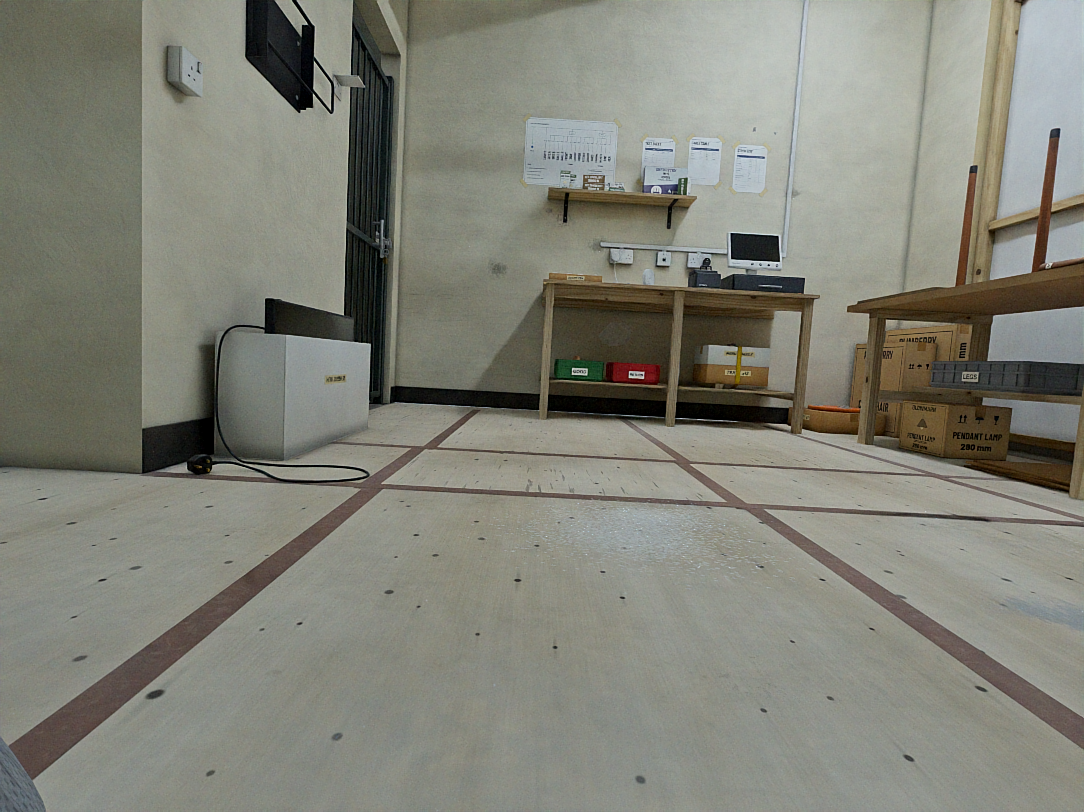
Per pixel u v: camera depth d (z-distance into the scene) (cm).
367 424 246.3
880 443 302.6
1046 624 80.6
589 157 374.4
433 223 377.4
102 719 49.2
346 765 45.5
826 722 54.7
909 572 99.4
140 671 56.6
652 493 150.5
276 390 163.9
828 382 387.1
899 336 368.1
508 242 378.6
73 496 117.0
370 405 355.0
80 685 53.9
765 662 65.5
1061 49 288.2
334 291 263.8
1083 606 88.2
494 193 376.0
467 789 43.7
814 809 43.6
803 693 59.5
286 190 209.7
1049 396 217.5
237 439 165.0
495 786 44.1
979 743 52.9
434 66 369.5
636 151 374.4
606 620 74.0
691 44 369.3
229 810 40.4
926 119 368.1
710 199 377.1
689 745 50.3
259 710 51.7
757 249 352.7
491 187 375.7
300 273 225.8
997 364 226.7
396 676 58.4
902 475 202.6
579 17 367.6
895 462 234.0
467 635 67.9
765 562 100.4
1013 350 307.1
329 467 160.3
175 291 149.4
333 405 203.6
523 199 376.4
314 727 49.8
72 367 138.3
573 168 374.9
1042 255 252.3
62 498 115.1
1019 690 62.5
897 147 375.1
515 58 369.4
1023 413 298.6
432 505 125.9
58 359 138.1
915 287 369.7
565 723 52.3
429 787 43.7
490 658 63.0
